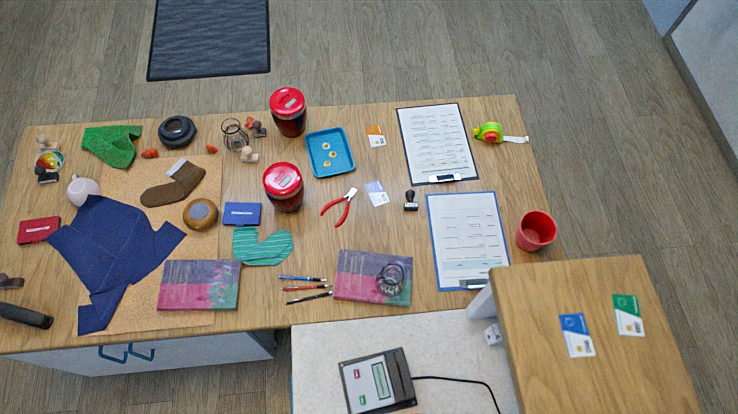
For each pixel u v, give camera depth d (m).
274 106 1.445
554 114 2.557
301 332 1.272
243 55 2.702
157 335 1.261
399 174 1.507
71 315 1.282
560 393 0.897
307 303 1.309
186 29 2.788
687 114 2.574
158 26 2.795
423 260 1.374
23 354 1.365
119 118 2.490
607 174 2.387
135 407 1.850
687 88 2.656
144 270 1.336
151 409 1.848
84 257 1.352
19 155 1.513
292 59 2.704
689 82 2.646
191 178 1.453
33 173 1.483
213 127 1.578
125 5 2.881
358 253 1.348
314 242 1.394
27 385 1.879
